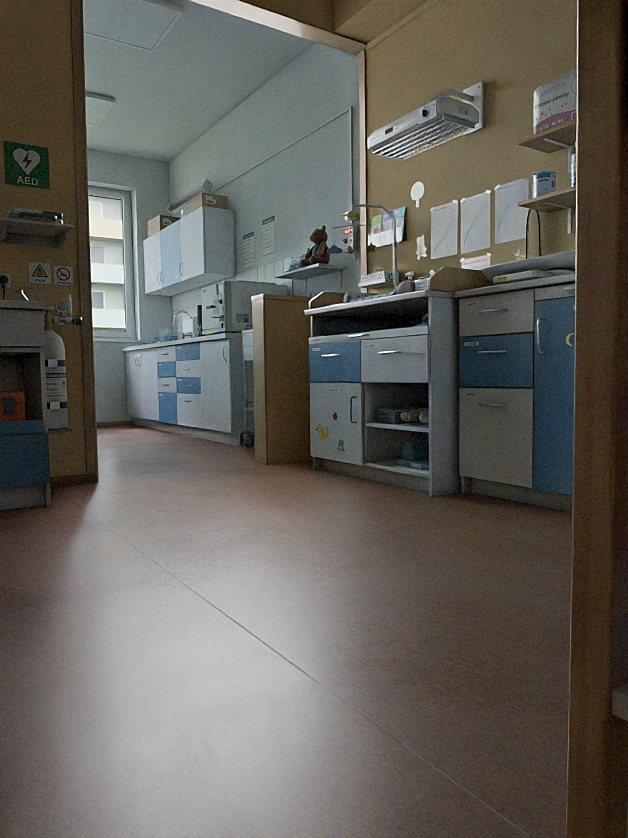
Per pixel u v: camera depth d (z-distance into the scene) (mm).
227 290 4709
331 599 1512
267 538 2083
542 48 2979
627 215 359
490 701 1031
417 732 945
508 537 2051
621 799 387
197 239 5717
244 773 853
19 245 2983
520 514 2377
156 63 4846
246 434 4667
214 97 5466
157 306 7137
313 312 3386
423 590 1565
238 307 4765
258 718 991
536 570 1707
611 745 377
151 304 7098
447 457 2784
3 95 2911
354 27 3851
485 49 3266
